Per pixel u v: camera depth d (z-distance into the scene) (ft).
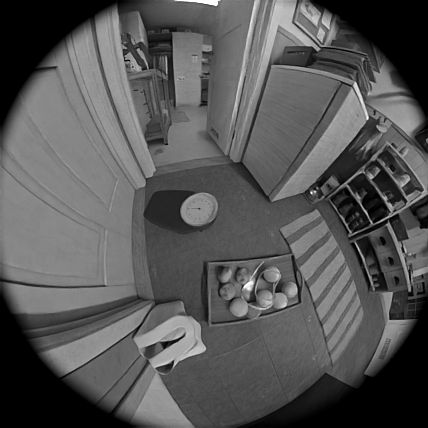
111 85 0.734
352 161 2.233
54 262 0.330
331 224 2.552
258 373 0.722
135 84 2.196
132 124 1.480
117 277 1.070
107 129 1.105
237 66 1.362
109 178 1.405
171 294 1.455
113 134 1.226
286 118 1.404
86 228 0.807
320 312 1.267
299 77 0.791
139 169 2.343
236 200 2.581
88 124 0.771
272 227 2.300
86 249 0.735
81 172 0.788
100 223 1.056
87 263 0.689
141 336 0.612
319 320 1.174
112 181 1.521
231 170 3.162
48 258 0.286
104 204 1.243
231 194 2.661
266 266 1.768
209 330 1.203
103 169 1.243
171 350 0.636
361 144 1.594
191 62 4.679
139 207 2.195
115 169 1.587
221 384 0.609
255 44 0.769
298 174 1.751
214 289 1.515
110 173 1.467
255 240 2.108
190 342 0.802
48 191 0.370
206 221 1.833
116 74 0.639
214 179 2.874
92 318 0.401
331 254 2.002
